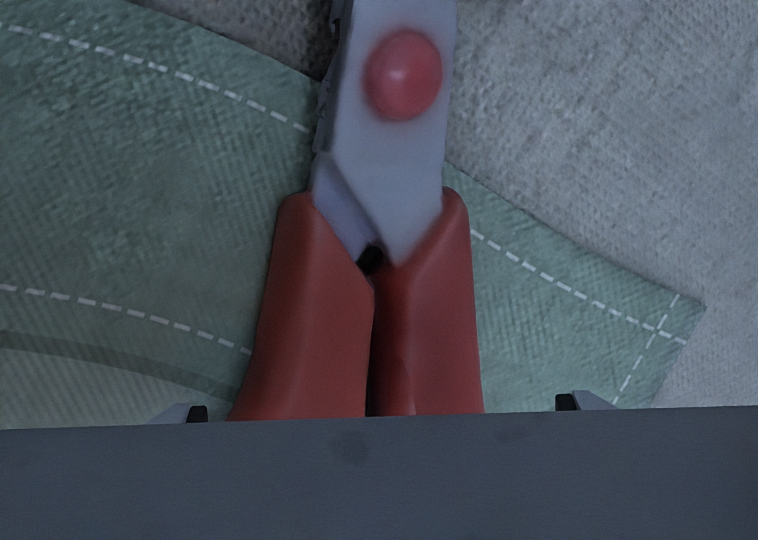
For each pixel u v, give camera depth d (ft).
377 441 0.376
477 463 0.360
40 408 0.709
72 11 0.652
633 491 0.341
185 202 0.702
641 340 0.837
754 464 0.351
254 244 0.724
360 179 0.704
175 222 0.704
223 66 0.688
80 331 0.704
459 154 0.760
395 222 0.719
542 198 0.788
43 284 0.689
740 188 0.839
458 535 0.325
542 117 0.772
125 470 0.368
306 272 0.701
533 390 0.818
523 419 0.384
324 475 0.359
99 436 0.389
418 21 0.690
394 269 0.727
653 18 0.780
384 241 0.721
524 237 0.784
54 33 0.652
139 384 0.725
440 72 0.693
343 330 0.716
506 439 0.373
